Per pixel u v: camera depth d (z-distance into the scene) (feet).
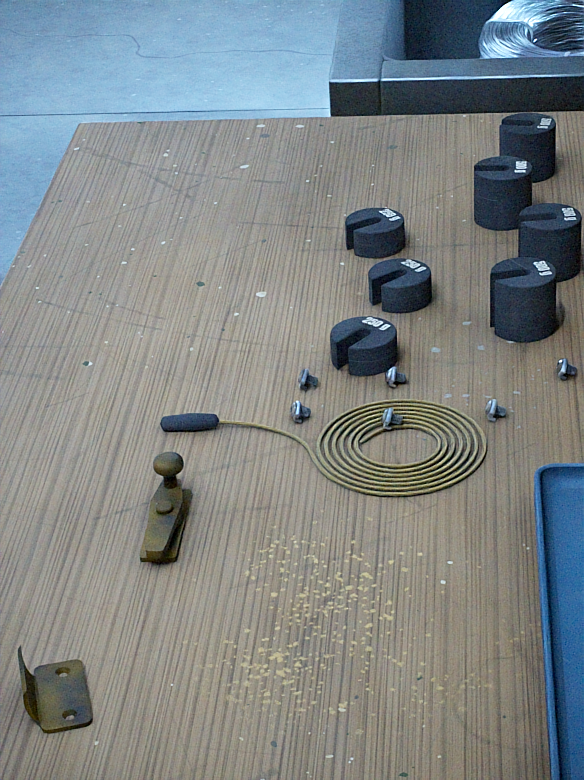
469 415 3.406
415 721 2.669
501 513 3.120
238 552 3.066
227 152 4.573
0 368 3.670
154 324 3.795
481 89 4.948
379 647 2.823
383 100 4.990
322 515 3.147
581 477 3.118
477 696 2.709
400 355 3.620
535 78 4.918
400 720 2.673
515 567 2.983
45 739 2.683
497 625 2.854
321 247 4.067
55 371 3.646
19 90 13.216
